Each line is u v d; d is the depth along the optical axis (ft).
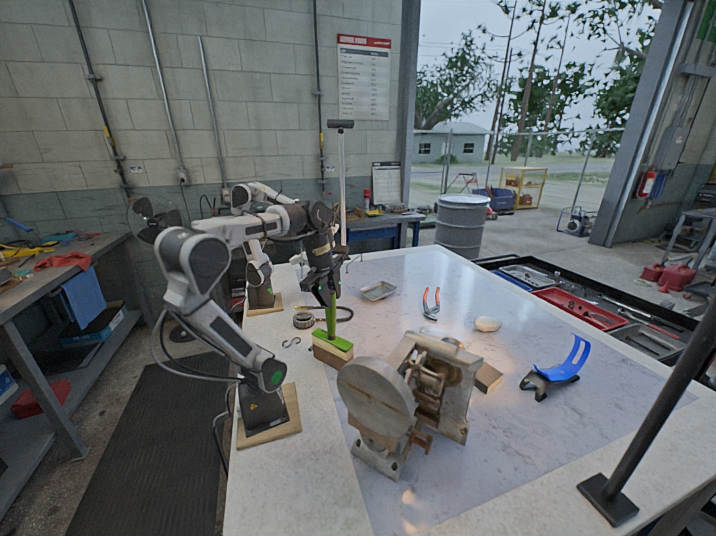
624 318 3.577
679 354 2.715
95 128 6.127
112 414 5.232
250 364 1.587
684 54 10.931
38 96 5.642
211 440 4.738
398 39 7.437
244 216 1.500
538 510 1.392
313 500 1.456
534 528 1.324
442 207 11.245
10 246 5.741
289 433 1.787
